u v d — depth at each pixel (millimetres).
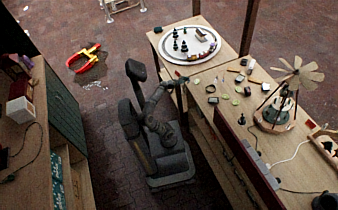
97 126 2658
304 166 1254
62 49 3649
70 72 3291
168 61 2033
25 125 1614
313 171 1232
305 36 3151
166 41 2189
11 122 1646
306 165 1256
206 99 1610
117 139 2521
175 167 1987
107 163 2360
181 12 3872
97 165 2361
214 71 1763
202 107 1573
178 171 1962
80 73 3251
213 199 2029
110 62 3315
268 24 3403
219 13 3722
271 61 2945
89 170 2338
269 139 1374
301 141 1342
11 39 1937
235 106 1545
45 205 1254
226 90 1637
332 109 2424
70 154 2131
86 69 3276
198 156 2289
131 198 2119
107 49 3507
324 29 3192
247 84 1647
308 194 1168
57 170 1747
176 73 1919
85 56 3471
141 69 1286
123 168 2307
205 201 2028
